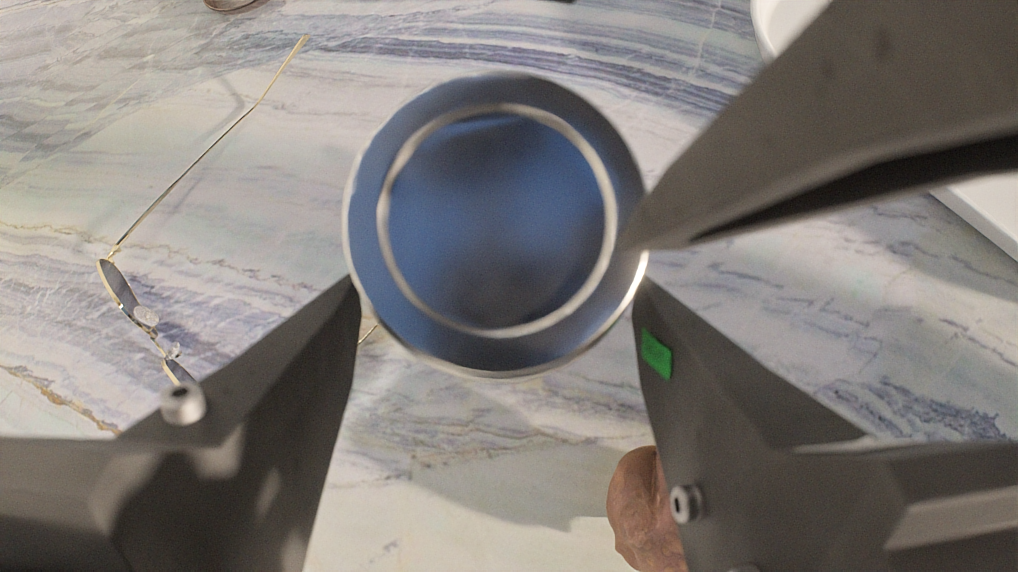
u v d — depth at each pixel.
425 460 0.251
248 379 0.087
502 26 0.305
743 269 0.255
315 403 0.103
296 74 0.314
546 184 0.099
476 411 0.254
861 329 0.242
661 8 0.297
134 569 0.054
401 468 0.251
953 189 0.228
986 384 0.227
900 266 0.246
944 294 0.240
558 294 0.099
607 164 0.097
